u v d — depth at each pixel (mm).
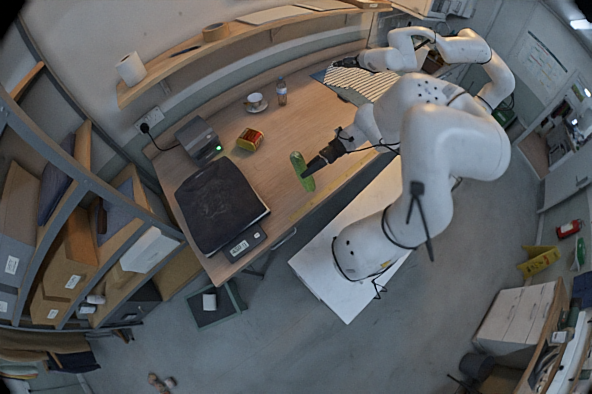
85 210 684
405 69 457
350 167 856
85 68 325
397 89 250
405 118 188
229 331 1374
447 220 206
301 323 1411
